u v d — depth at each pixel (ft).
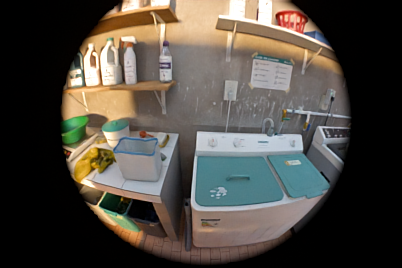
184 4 1.935
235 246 2.673
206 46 2.306
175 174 2.710
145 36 2.170
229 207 1.563
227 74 2.536
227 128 3.051
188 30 2.168
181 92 2.680
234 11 1.643
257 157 2.548
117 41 2.158
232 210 1.525
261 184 1.899
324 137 2.446
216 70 2.504
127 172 1.624
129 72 1.987
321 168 2.371
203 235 1.997
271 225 1.948
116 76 2.018
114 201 2.802
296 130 3.112
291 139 2.646
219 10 2.001
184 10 1.990
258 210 1.568
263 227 1.954
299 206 1.686
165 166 2.057
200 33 2.199
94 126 2.995
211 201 1.621
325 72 2.434
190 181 3.821
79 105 2.717
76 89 1.849
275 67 2.448
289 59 2.366
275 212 1.675
